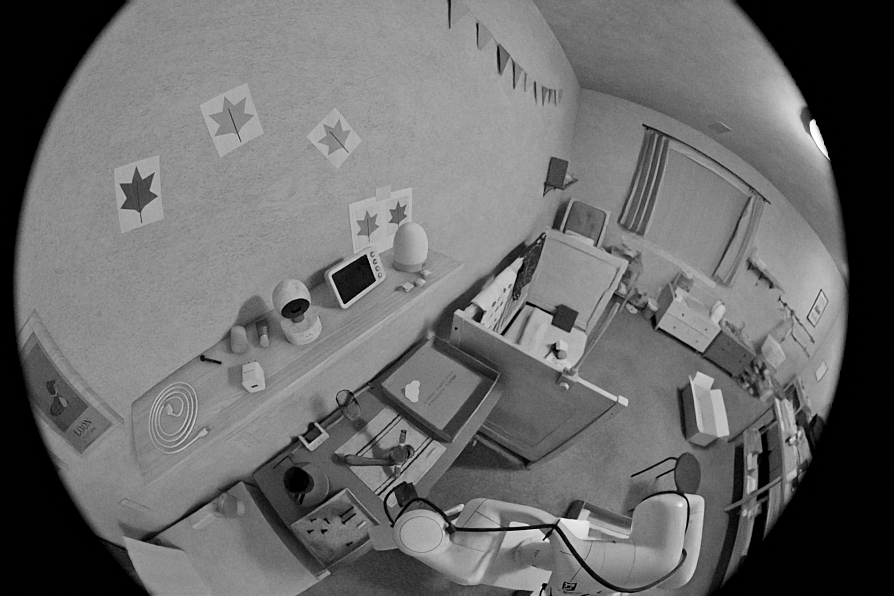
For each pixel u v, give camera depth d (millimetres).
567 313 1968
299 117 317
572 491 972
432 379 891
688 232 1731
